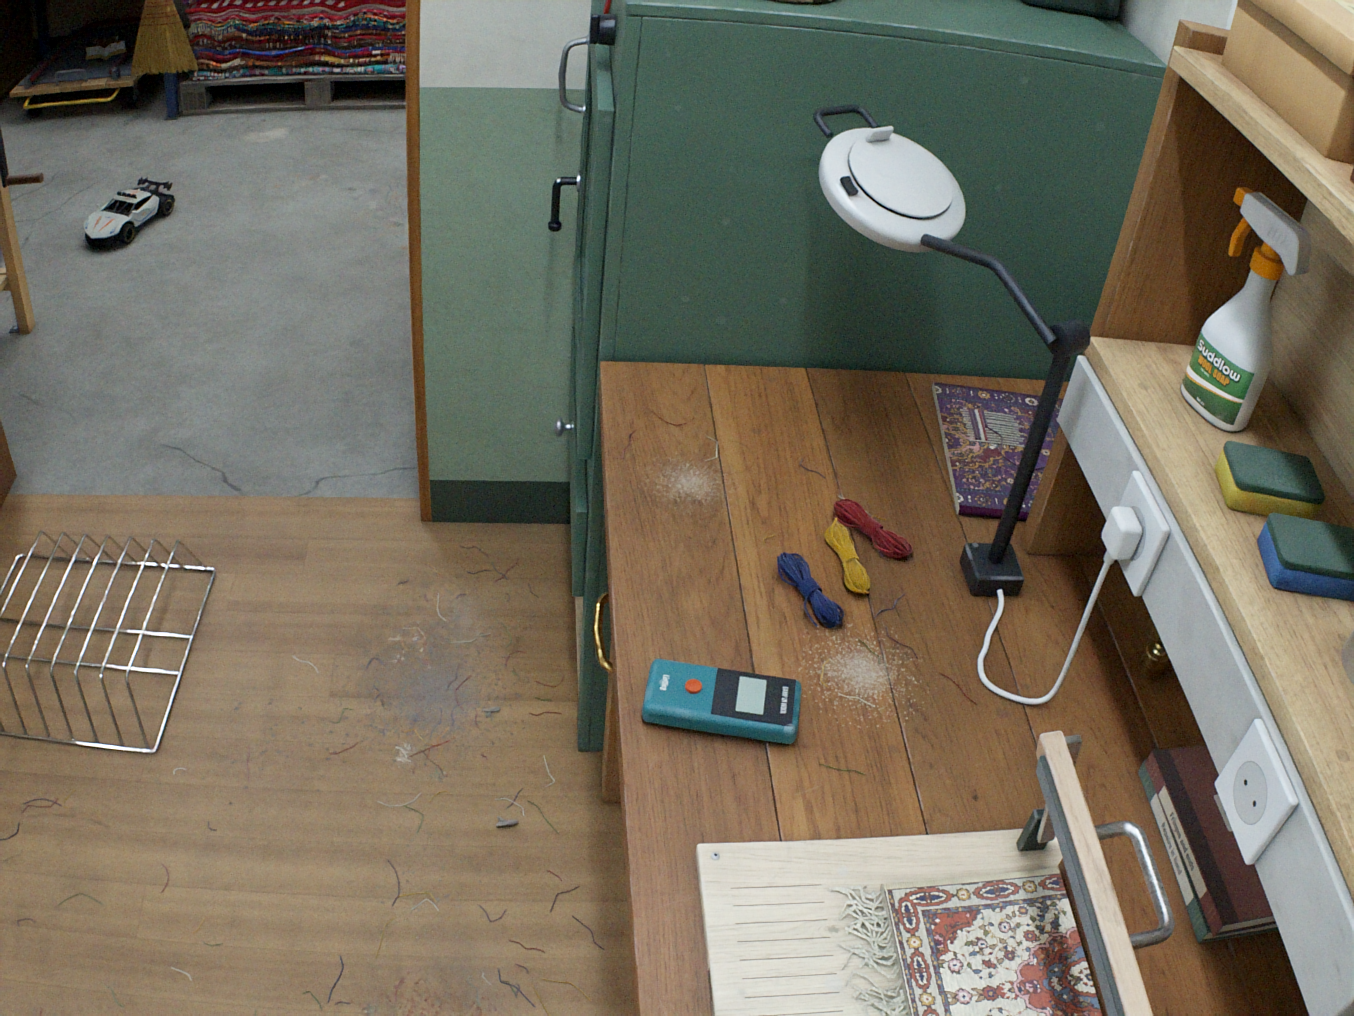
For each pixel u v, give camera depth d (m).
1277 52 0.874
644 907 1.022
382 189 3.779
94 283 3.251
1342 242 1.050
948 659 1.278
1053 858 1.072
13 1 4.239
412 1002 1.792
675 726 1.166
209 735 2.131
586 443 1.774
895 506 1.458
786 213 1.515
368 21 4.060
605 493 1.446
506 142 2.052
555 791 2.136
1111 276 1.182
